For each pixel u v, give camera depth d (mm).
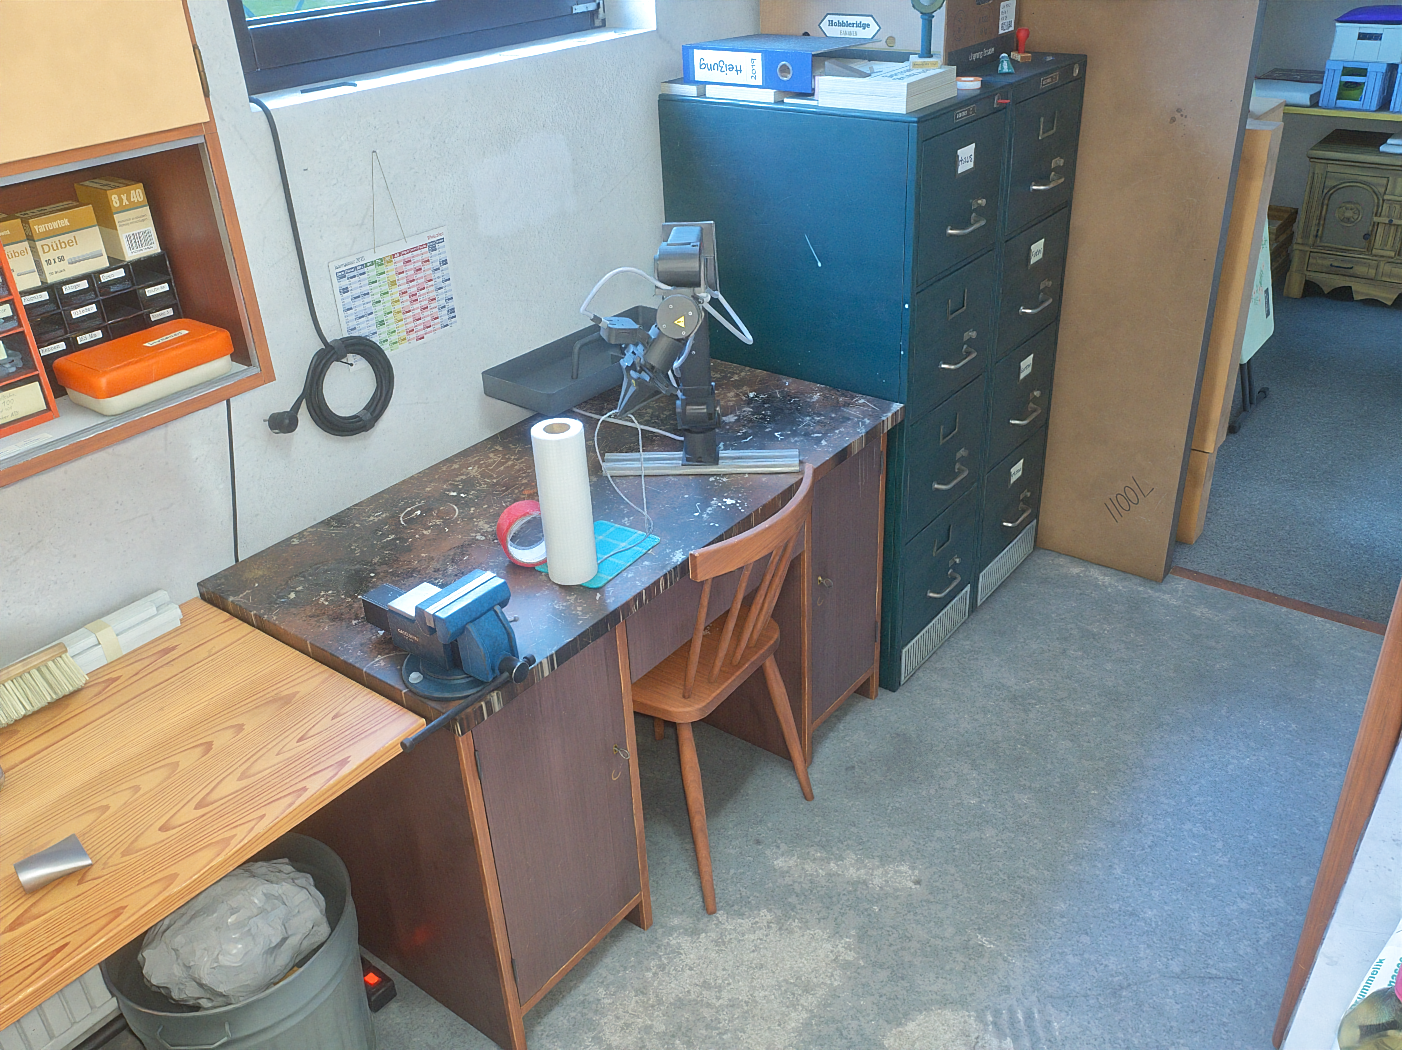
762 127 2427
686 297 1724
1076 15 2756
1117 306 2982
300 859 1974
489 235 2307
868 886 2334
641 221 2654
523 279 2411
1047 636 3039
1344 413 4112
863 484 2496
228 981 1733
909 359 2446
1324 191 4900
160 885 1420
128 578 1892
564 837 1963
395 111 2060
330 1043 1822
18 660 1758
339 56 2086
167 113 1407
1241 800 2497
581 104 2411
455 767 1734
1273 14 5226
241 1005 1663
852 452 2352
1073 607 3148
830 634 2560
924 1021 2061
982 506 2993
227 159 1839
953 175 2386
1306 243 5026
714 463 2227
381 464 2243
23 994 1290
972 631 3073
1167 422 3028
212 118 1460
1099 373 3085
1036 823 2464
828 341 2547
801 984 2139
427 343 2255
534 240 2407
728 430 2412
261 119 1866
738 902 2313
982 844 2419
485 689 1610
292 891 1822
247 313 1570
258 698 1735
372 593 1794
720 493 2175
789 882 2352
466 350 2339
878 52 2623
